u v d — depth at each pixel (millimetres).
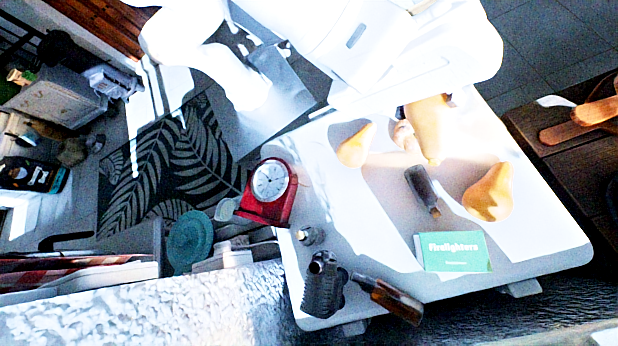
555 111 458
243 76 771
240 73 756
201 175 1817
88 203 2230
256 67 955
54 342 181
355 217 465
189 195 1797
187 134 2025
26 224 2505
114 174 2219
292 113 815
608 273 414
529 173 388
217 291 346
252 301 408
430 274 393
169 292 280
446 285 381
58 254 632
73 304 199
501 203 336
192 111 2098
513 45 1294
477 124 439
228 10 229
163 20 558
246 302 393
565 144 436
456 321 473
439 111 283
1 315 164
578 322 345
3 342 160
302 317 443
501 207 336
